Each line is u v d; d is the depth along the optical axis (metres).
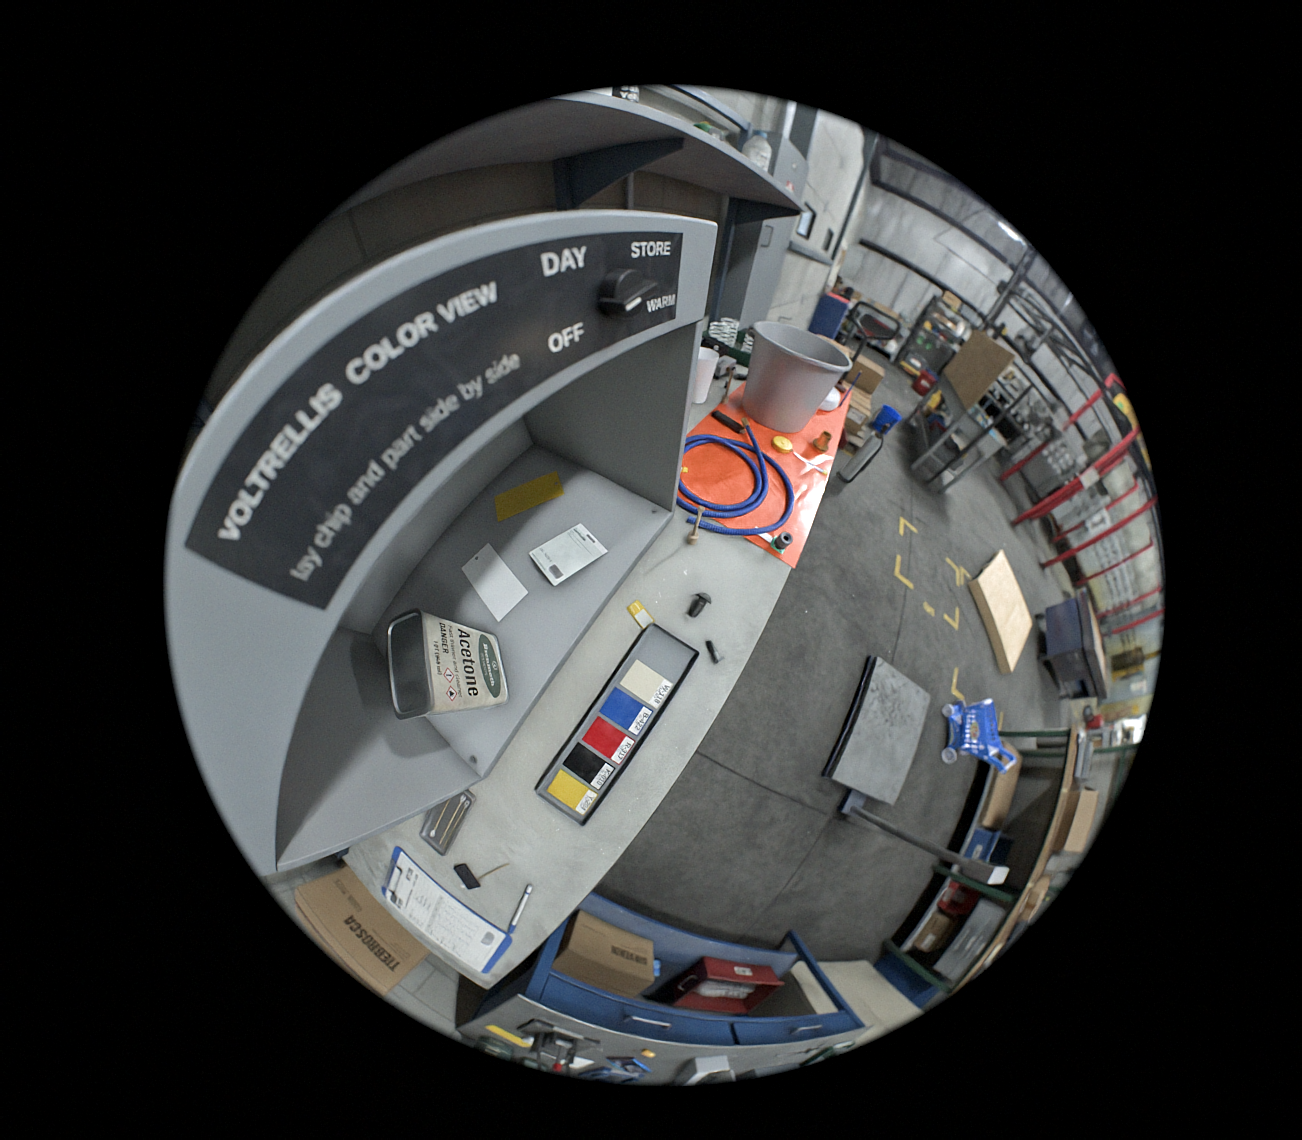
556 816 0.326
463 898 0.227
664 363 0.239
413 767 0.222
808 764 1.128
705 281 0.144
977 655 1.375
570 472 0.521
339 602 0.069
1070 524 1.654
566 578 0.439
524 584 0.430
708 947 0.591
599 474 0.520
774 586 0.489
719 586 0.482
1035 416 1.313
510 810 0.320
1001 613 1.402
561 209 0.191
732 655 0.439
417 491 0.087
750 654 0.443
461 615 0.402
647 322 0.138
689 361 0.224
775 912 0.787
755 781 1.097
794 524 0.542
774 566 0.504
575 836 0.315
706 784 1.088
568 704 0.395
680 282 0.128
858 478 1.881
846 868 0.874
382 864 0.206
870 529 1.689
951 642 1.405
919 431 2.463
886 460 2.048
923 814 0.958
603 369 0.283
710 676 0.425
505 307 0.067
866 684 1.228
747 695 1.253
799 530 0.537
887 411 2.119
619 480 0.499
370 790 0.141
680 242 0.096
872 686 1.197
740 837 0.985
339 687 0.207
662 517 0.491
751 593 0.481
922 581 1.571
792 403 0.551
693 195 0.318
